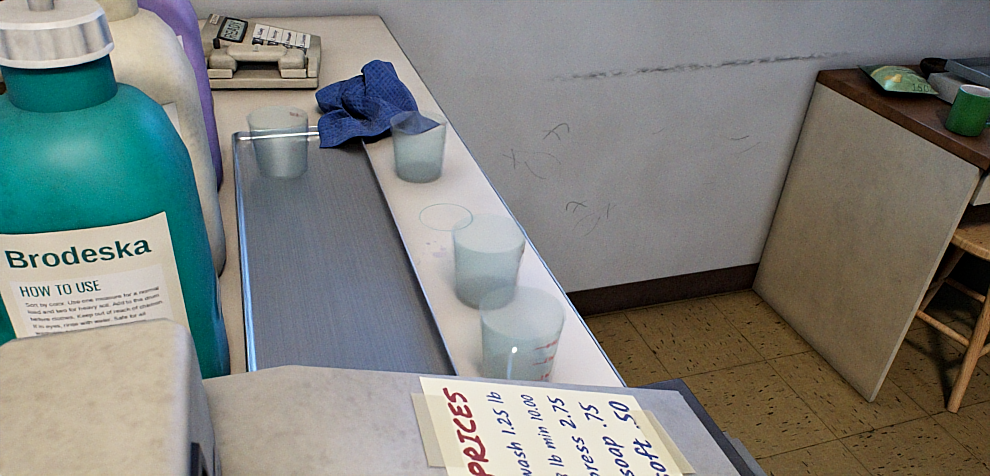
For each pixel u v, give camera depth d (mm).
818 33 1908
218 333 540
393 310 680
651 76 1811
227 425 297
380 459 300
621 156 1915
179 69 599
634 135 1892
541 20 1635
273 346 627
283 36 1229
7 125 414
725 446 417
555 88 1741
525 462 330
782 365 2058
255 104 1074
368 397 330
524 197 1884
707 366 2034
